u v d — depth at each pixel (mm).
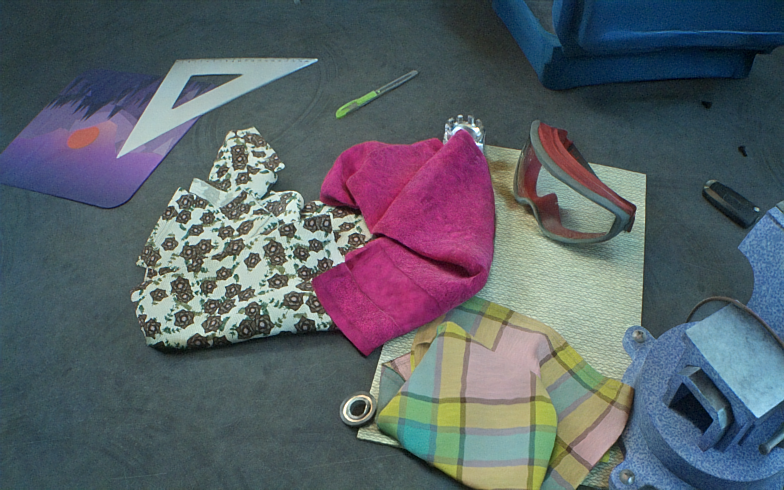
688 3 668
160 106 848
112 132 830
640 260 701
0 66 948
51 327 689
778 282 497
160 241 704
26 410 644
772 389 490
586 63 809
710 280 694
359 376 648
